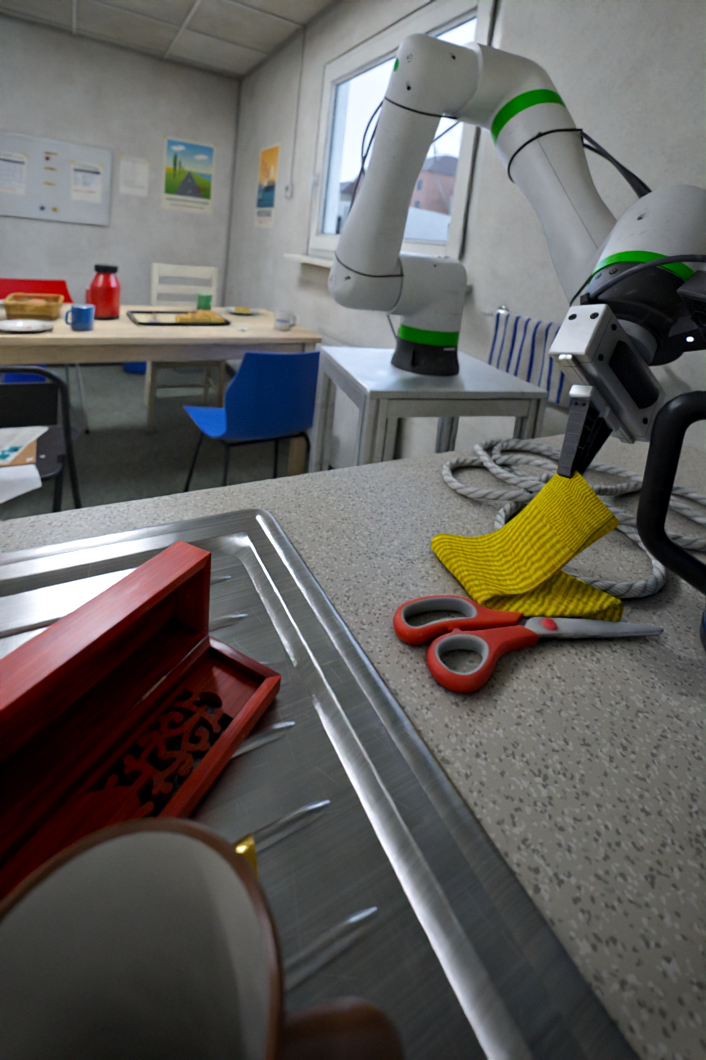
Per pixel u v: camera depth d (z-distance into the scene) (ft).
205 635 1.051
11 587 1.179
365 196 2.920
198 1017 0.495
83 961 0.477
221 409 6.681
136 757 0.836
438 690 1.023
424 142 2.707
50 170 11.848
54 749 0.780
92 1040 0.495
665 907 0.709
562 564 1.294
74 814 0.733
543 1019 0.586
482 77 2.539
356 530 1.569
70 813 0.734
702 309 1.274
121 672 0.927
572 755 0.917
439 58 2.474
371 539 1.529
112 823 0.728
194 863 0.483
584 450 1.387
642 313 1.472
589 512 1.301
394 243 3.033
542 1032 0.576
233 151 13.972
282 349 7.379
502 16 5.375
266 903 0.439
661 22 3.882
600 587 1.370
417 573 1.391
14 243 11.765
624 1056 0.561
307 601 1.225
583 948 0.657
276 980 0.393
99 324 6.691
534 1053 0.560
